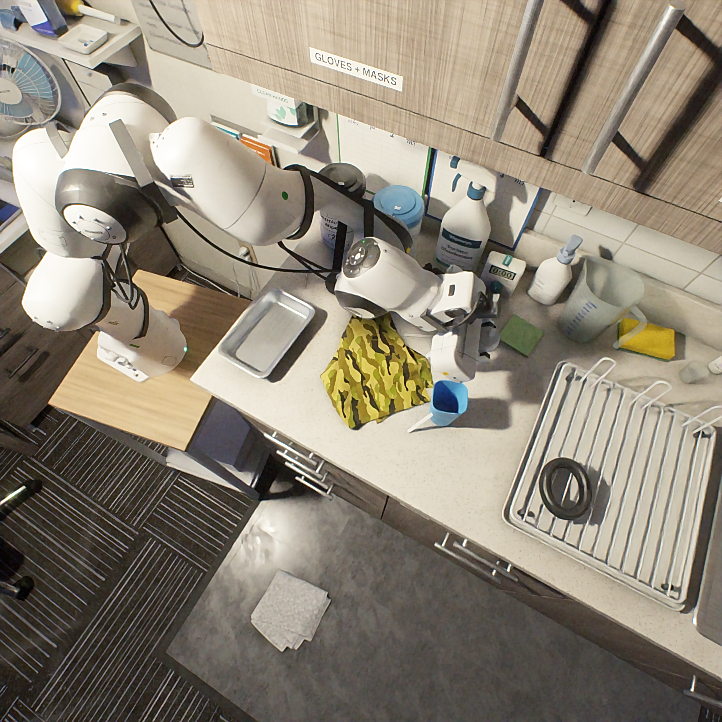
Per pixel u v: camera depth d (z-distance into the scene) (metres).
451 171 0.892
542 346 0.923
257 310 0.938
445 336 0.723
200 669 1.418
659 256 0.835
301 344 0.928
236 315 1.126
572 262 0.929
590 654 1.432
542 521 0.764
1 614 1.489
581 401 0.864
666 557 0.736
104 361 1.059
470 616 1.485
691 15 0.309
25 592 1.490
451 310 0.658
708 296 0.849
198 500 1.662
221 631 1.467
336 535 1.603
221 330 1.106
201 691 1.393
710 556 0.736
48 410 1.826
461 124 0.471
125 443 1.319
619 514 0.768
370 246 0.622
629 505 0.775
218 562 1.563
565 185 0.469
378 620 1.481
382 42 0.441
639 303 0.926
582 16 0.342
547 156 0.451
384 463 0.815
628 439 0.829
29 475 1.704
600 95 0.381
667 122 0.372
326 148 1.047
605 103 0.384
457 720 1.356
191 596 1.516
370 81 0.483
